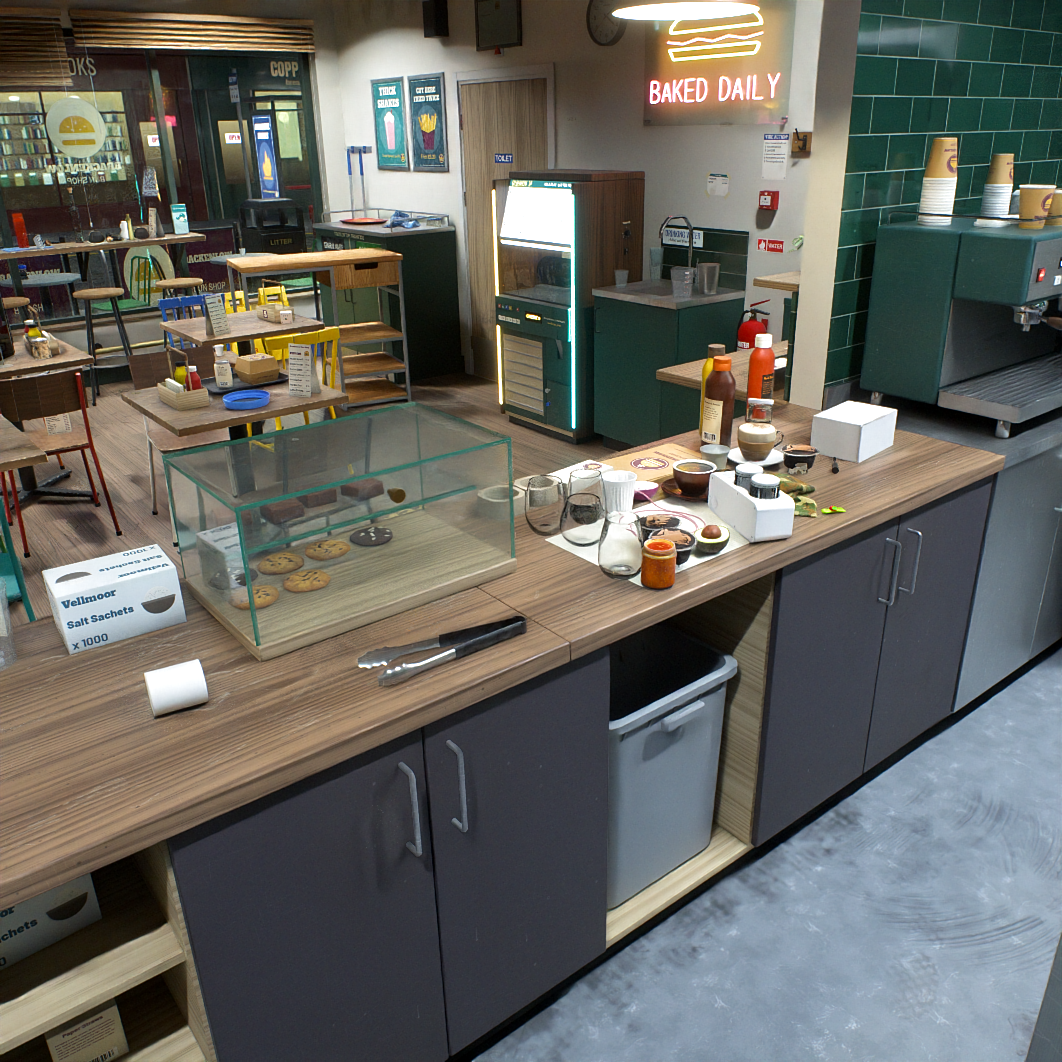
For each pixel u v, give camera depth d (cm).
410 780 146.1
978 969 208.0
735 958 212.5
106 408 654.7
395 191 739.9
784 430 270.4
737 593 211.4
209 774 130.3
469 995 177.1
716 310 488.2
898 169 276.7
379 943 157.7
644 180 524.4
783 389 311.9
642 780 202.8
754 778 223.0
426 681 151.3
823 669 223.9
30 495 486.2
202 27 682.3
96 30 641.5
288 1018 149.9
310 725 140.7
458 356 725.2
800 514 210.8
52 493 488.0
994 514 256.1
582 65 547.3
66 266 831.2
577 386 539.3
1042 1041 49.8
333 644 162.8
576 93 557.1
